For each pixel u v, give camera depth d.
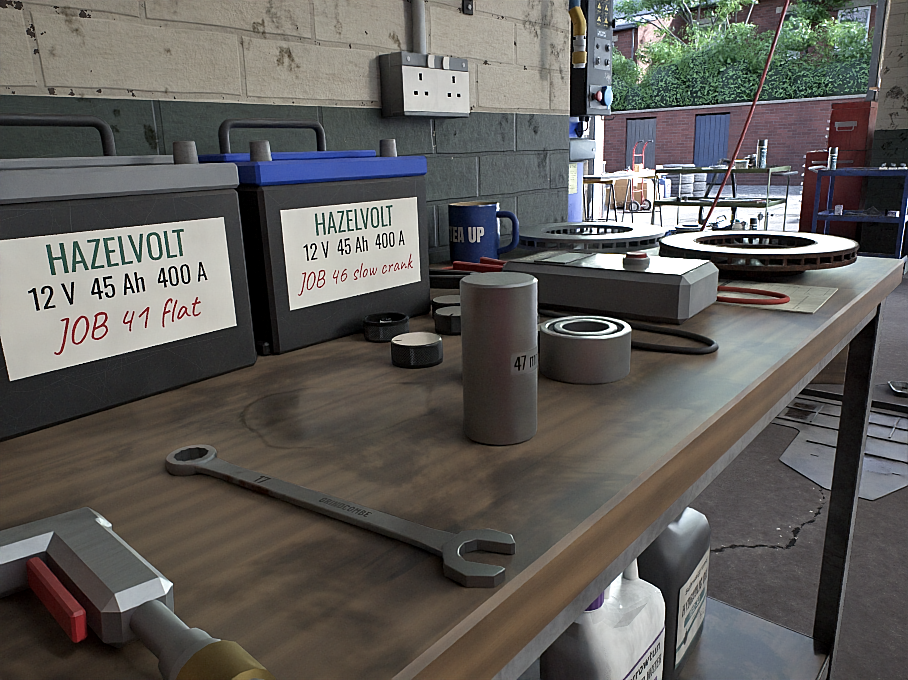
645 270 0.690
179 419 0.471
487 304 0.388
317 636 0.253
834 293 0.791
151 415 0.480
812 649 1.171
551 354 0.522
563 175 1.378
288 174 0.590
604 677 0.856
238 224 0.553
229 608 0.271
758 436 2.501
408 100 0.957
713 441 0.448
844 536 1.127
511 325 0.391
